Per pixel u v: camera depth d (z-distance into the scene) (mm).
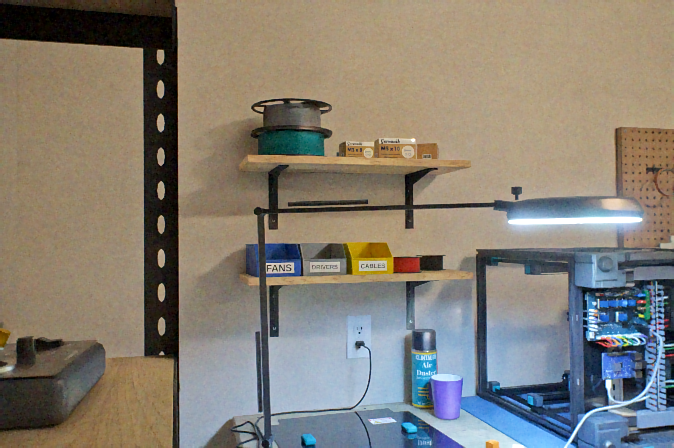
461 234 1720
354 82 1647
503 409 1553
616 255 1225
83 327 1458
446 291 1705
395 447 1282
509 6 1775
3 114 1320
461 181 1724
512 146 1768
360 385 1634
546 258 1370
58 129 1452
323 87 1624
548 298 1789
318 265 1421
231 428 1416
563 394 1486
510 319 1755
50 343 539
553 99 1807
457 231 1717
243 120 1567
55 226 1446
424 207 1009
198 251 1531
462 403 1613
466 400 1642
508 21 1774
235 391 1548
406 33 1690
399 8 1686
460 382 1482
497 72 1761
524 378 1763
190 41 1537
